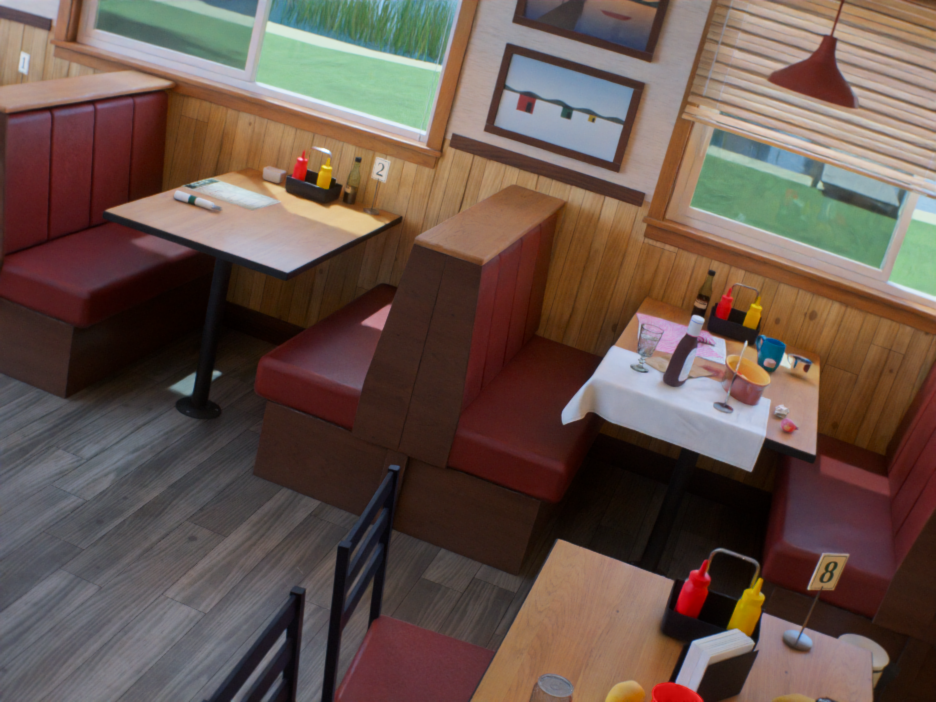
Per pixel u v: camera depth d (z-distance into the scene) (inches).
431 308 144.74
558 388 170.28
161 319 188.67
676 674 86.07
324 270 199.17
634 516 178.78
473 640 138.03
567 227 184.60
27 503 140.00
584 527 171.50
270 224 169.67
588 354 187.18
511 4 176.27
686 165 178.93
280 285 202.49
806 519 149.41
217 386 184.35
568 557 101.54
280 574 140.65
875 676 133.81
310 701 120.21
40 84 171.15
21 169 161.90
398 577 146.75
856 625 142.09
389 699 94.85
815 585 94.80
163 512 146.52
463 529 154.08
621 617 94.47
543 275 183.00
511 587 151.20
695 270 180.70
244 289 204.81
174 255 182.38
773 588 144.30
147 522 143.42
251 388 186.85
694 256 180.08
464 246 143.72
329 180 186.44
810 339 178.60
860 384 178.36
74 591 126.62
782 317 178.88
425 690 97.16
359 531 90.56
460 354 145.48
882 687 143.56
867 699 91.40
